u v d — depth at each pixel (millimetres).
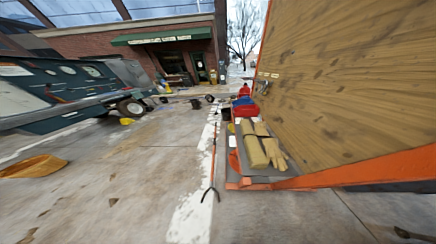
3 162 1123
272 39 587
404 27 157
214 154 1017
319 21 295
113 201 705
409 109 155
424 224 524
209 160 976
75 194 766
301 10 360
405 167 156
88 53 4733
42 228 601
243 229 547
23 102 895
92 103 1313
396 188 468
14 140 1537
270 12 596
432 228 510
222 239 520
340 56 245
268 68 659
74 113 1161
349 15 224
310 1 322
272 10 571
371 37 192
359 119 215
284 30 467
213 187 751
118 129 1651
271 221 569
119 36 4038
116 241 536
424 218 543
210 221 584
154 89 2469
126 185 805
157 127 1630
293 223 556
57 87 1217
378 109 187
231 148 1023
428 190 393
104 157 1097
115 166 980
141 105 2091
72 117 1125
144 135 1442
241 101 1167
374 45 189
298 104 397
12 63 966
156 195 726
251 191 712
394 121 170
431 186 386
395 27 165
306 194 675
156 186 783
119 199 717
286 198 662
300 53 374
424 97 143
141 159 1041
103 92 1670
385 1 174
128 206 675
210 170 879
